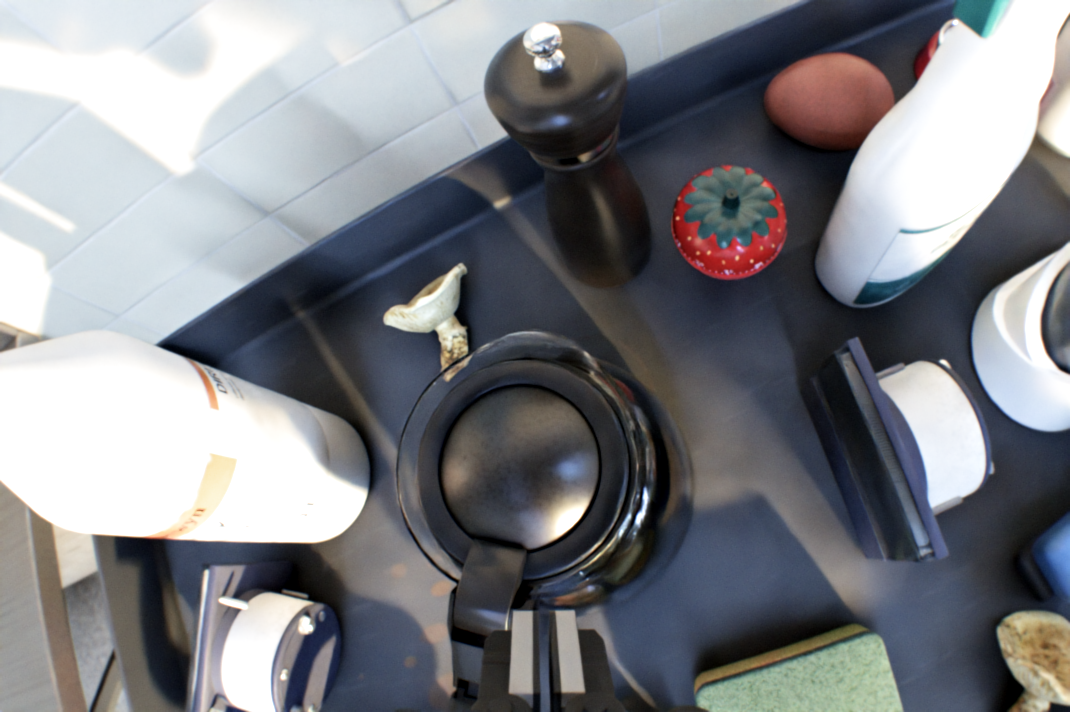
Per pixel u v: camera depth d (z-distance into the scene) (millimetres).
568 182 269
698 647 296
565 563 206
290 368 404
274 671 274
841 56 308
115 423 190
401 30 457
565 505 207
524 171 377
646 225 326
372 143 555
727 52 344
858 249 266
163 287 597
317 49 438
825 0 328
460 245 397
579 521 209
